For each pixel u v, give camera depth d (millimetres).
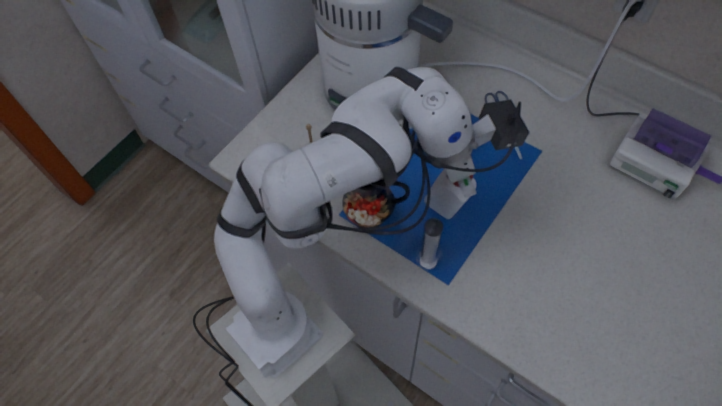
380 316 1435
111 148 2230
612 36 1067
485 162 1204
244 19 1142
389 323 1432
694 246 1100
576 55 1264
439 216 1148
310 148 758
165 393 1892
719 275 1071
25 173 2318
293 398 1736
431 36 1033
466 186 905
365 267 1104
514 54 1340
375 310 1422
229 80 1391
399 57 1110
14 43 1691
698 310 1042
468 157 862
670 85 1175
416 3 1033
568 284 1074
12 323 2024
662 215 1133
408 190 1049
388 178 768
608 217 1135
